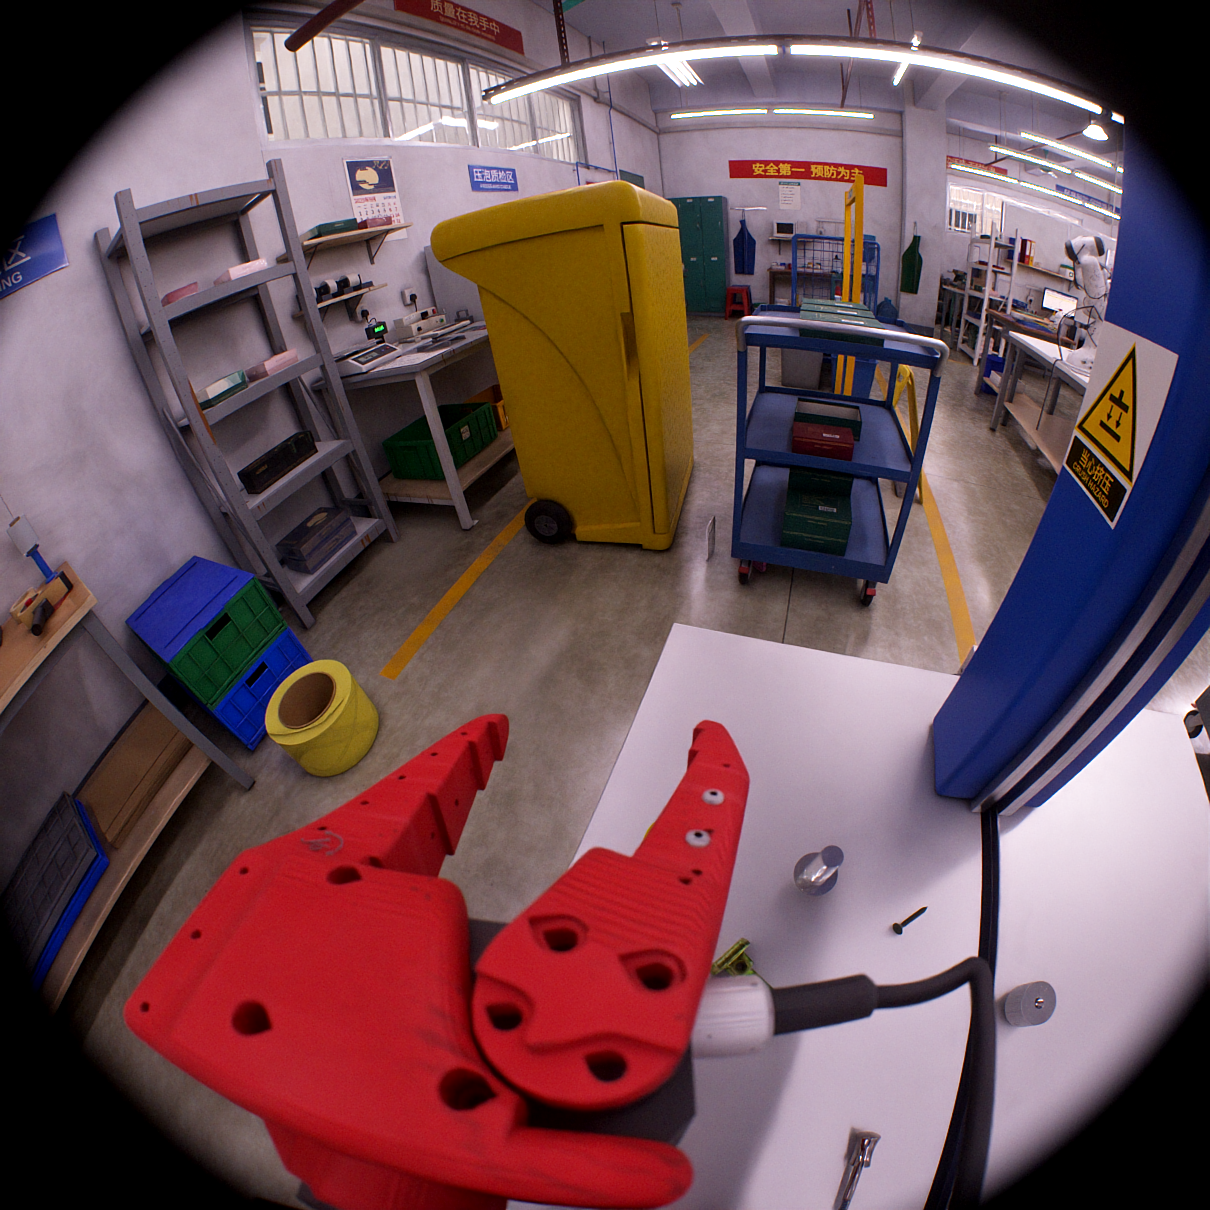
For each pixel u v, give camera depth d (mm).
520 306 1298
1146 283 88
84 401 847
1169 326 82
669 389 1575
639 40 2689
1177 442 98
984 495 1965
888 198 4172
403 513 2332
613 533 1822
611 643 1499
